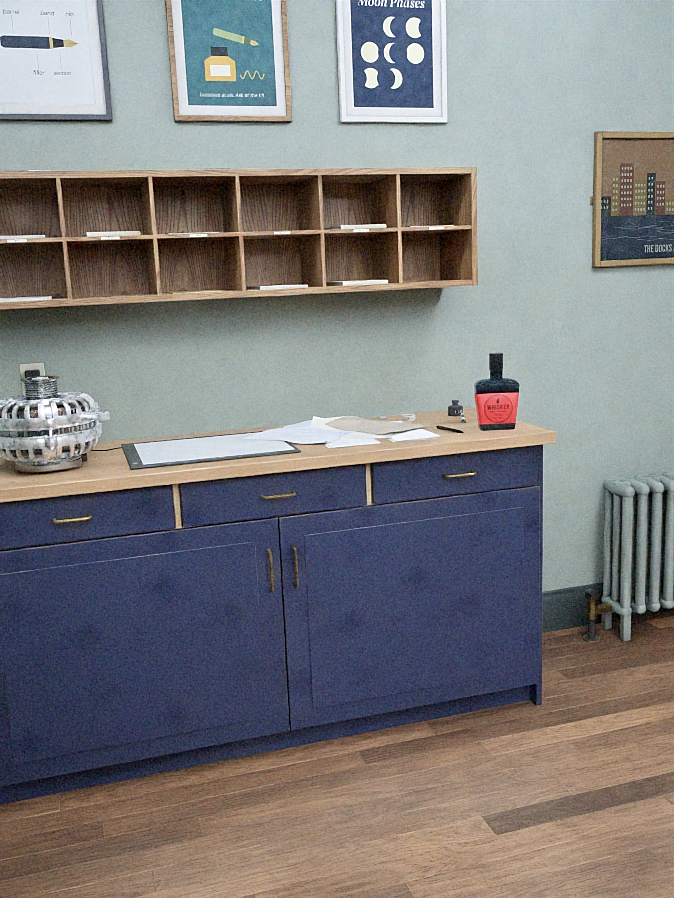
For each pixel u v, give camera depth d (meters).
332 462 2.440
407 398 3.086
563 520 3.363
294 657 2.546
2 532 2.246
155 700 2.443
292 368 2.946
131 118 2.661
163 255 2.751
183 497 2.367
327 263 2.908
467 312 3.094
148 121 2.677
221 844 2.222
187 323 2.819
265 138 2.786
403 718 2.757
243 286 2.595
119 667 2.396
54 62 2.565
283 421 2.970
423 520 2.585
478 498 2.628
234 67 2.713
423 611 2.639
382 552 2.565
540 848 2.156
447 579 2.643
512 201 3.068
